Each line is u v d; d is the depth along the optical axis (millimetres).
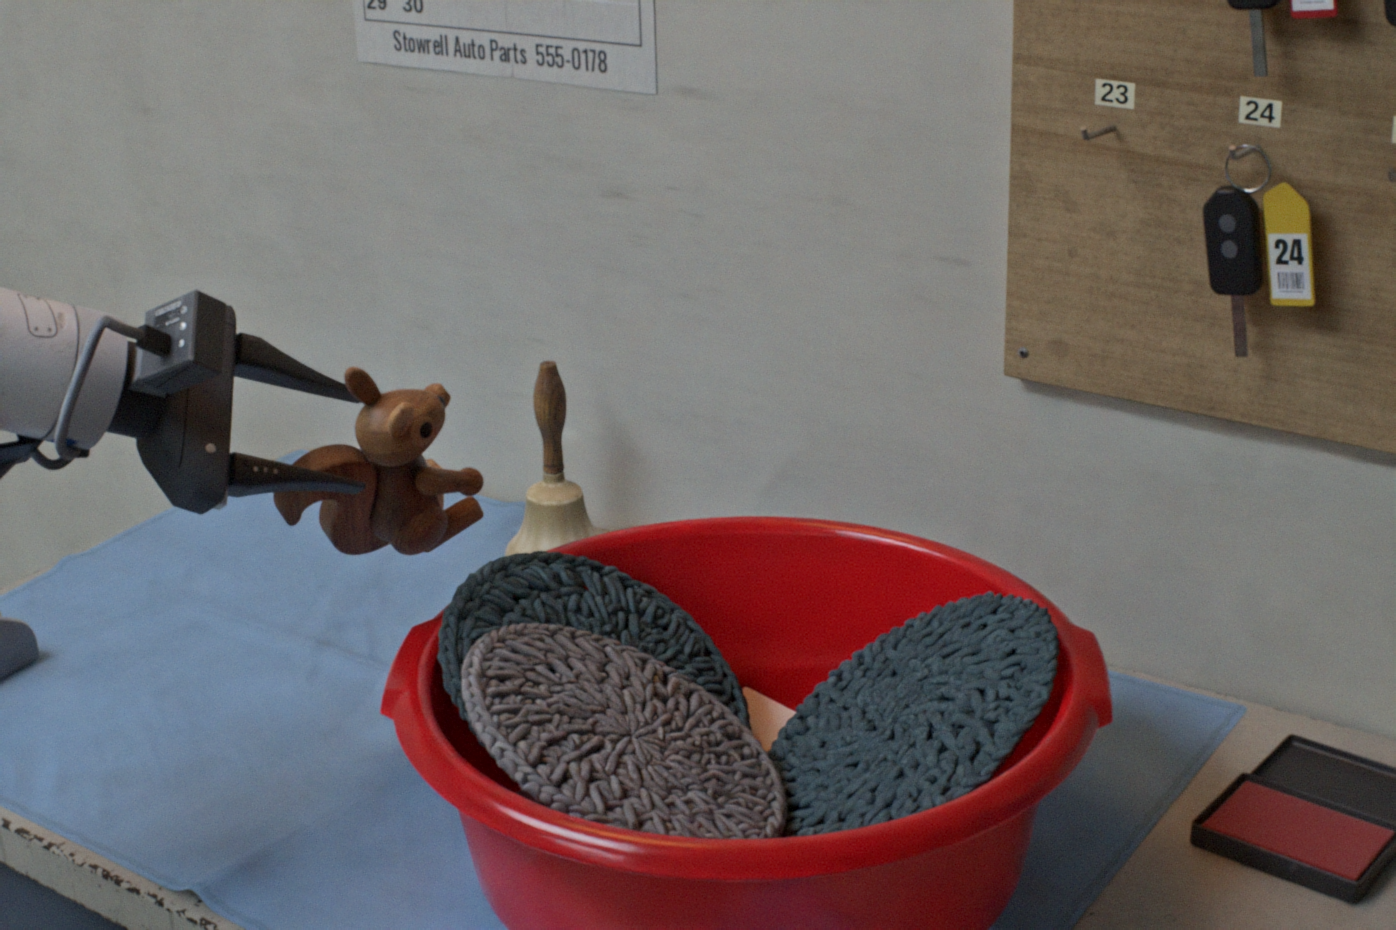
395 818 1208
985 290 1328
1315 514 1241
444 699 1118
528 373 1599
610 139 1470
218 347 1014
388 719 1321
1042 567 1376
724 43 1383
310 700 1348
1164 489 1299
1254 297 1200
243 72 1675
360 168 1631
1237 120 1168
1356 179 1137
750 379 1470
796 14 1341
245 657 1408
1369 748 1242
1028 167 1261
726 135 1408
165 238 1809
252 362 1117
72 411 994
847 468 1446
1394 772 1203
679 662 1193
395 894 1133
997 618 1125
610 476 1584
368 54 1581
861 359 1406
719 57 1389
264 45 1649
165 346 1007
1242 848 1126
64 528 2068
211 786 1247
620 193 1482
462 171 1567
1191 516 1294
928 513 1417
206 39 1688
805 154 1375
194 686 1369
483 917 1111
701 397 1503
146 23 1727
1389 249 1139
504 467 1650
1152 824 1173
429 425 1160
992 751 1020
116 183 1825
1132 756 1246
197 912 1121
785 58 1358
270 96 1665
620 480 1580
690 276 1470
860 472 1440
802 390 1446
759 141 1394
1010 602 1131
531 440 1622
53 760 1279
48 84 1837
